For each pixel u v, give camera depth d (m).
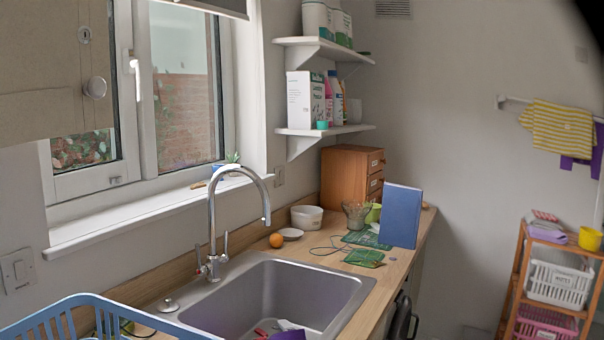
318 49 1.483
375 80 2.060
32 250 0.891
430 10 1.680
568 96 1.294
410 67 1.893
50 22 0.496
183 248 1.314
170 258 1.274
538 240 1.373
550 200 1.549
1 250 0.828
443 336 2.218
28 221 0.869
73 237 0.986
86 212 1.168
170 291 1.255
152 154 1.326
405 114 2.012
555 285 1.365
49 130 0.539
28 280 0.881
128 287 1.128
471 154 1.819
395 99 2.021
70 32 0.526
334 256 1.448
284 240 1.631
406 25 1.811
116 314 0.754
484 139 1.739
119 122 1.228
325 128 1.555
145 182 1.328
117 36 1.126
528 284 1.612
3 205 0.811
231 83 1.581
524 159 1.603
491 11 1.439
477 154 1.794
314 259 1.431
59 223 1.101
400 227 1.470
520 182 1.657
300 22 1.663
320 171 2.086
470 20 1.547
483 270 1.944
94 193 1.196
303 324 1.435
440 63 1.766
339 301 1.320
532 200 1.631
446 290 2.139
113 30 1.122
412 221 1.433
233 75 1.581
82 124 0.585
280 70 1.587
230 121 1.624
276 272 1.457
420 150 2.021
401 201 1.436
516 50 1.427
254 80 1.529
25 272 0.871
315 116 1.583
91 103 0.589
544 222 1.477
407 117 2.010
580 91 1.227
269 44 1.488
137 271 1.173
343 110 1.912
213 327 1.265
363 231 1.690
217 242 1.420
